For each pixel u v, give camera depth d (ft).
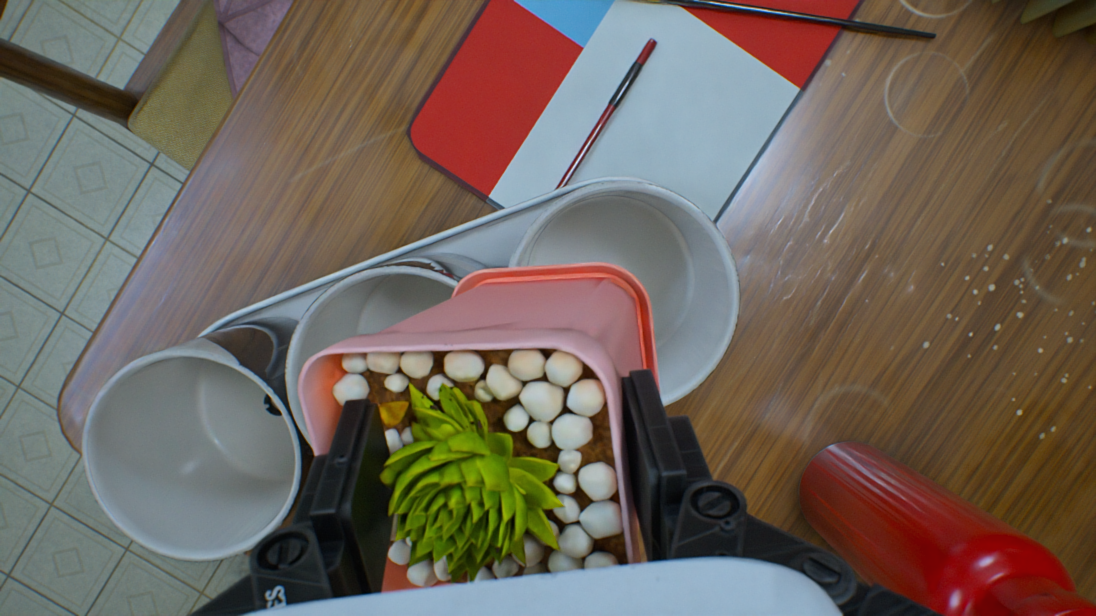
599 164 1.602
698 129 1.601
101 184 3.956
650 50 1.575
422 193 1.610
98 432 1.238
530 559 0.583
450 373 0.545
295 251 1.613
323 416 0.601
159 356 1.197
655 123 1.598
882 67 1.610
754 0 1.584
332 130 1.596
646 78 1.591
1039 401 1.672
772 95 1.599
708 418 1.659
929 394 1.666
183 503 1.383
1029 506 1.690
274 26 2.436
